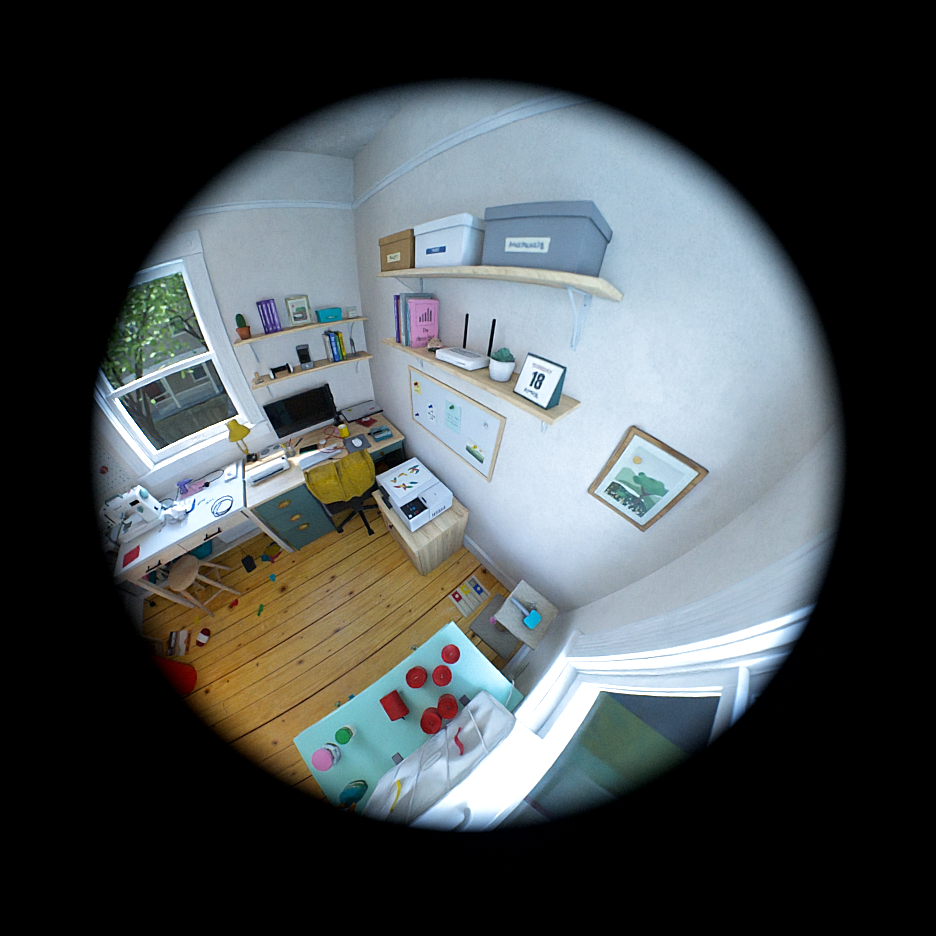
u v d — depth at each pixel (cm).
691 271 28.2
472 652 75.1
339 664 104.7
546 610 95.9
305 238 92.9
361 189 84.6
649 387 46.3
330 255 109.8
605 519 72.1
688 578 43.0
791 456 24.7
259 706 69.7
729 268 22.5
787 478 25.6
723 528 41.0
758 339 24.1
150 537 71.0
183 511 87.4
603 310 46.3
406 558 171.1
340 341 137.7
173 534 78.6
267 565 143.3
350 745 42.2
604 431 60.7
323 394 150.0
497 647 124.2
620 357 48.7
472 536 167.4
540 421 77.2
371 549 172.7
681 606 38.2
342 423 183.1
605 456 63.6
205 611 94.4
